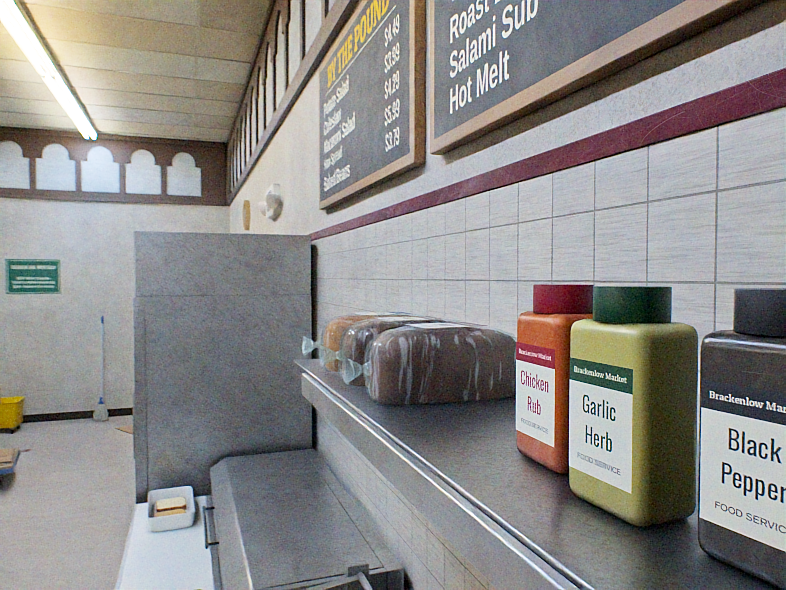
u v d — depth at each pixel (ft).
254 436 8.711
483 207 3.981
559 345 1.917
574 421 1.722
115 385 25.184
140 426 8.186
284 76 11.480
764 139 2.050
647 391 1.504
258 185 16.226
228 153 26.071
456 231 4.380
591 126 2.958
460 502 1.751
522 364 2.117
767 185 2.041
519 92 3.377
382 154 5.712
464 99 4.034
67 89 18.231
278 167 12.761
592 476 1.657
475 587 4.152
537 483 1.874
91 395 24.881
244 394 8.645
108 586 11.349
